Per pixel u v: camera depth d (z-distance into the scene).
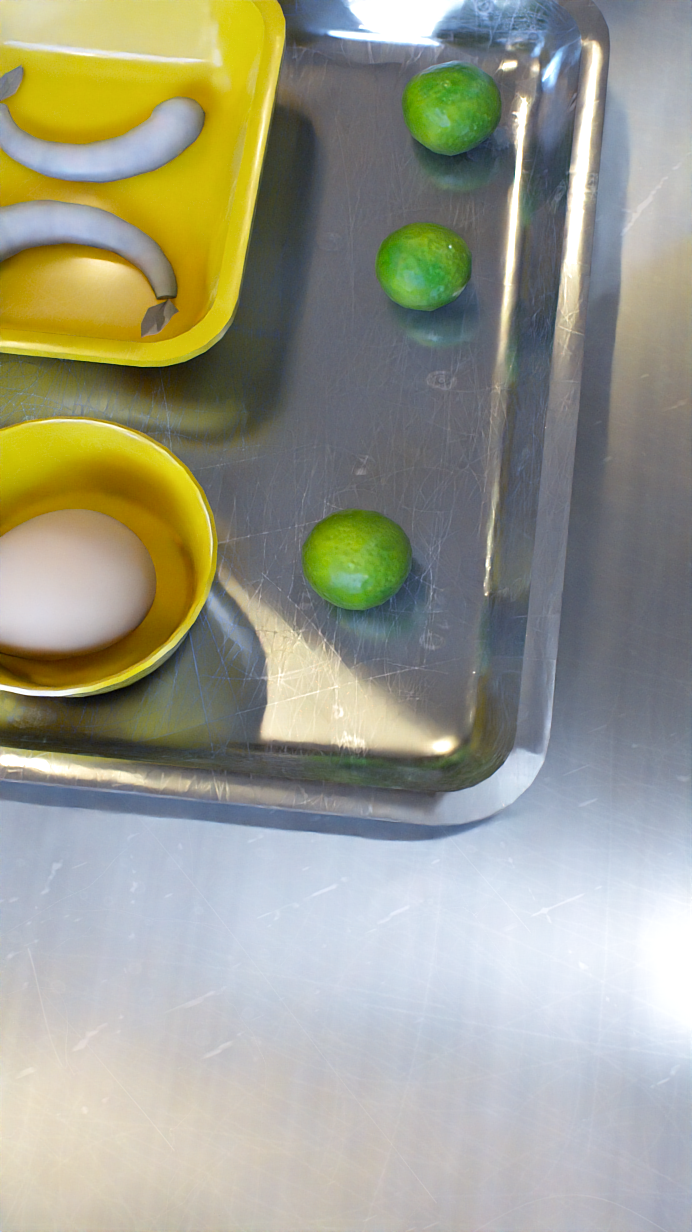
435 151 0.500
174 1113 0.422
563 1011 0.428
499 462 0.475
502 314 0.492
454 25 0.513
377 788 0.423
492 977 0.432
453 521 0.471
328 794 0.423
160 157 0.497
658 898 0.437
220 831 0.445
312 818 0.446
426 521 0.471
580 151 0.483
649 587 0.465
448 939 0.435
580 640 0.461
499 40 0.516
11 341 0.452
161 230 0.498
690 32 0.525
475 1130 0.419
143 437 0.440
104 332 0.487
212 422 0.483
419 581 0.466
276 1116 0.421
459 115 0.487
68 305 0.490
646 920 0.435
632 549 0.469
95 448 0.452
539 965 0.432
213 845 0.444
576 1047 0.425
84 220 0.490
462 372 0.486
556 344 0.463
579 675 0.457
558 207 0.483
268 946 0.435
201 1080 0.425
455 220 0.503
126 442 0.444
